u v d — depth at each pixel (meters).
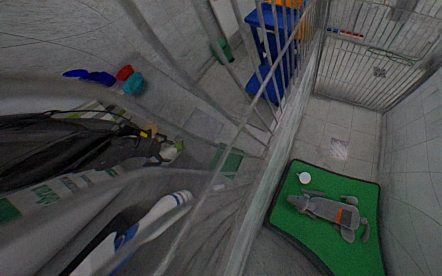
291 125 0.823
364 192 0.932
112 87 0.779
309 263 0.736
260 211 0.601
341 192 0.954
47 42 0.658
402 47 2.197
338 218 0.727
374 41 2.333
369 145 1.360
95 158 0.296
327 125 1.542
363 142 1.388
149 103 0.732
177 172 0.118
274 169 0.655
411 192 0.666
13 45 0.623
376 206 0.840
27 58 0.644
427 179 0.607
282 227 0.771
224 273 0.274
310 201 0.811
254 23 1.380
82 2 0.695
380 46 2.354
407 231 0.625
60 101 0.647
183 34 1.584
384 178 1.004
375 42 2.339
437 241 0.523
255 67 0.267
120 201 0.429
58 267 0.383
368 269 0.671
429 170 0.618
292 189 0.989
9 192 0.458
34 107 0.611
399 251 0.650
